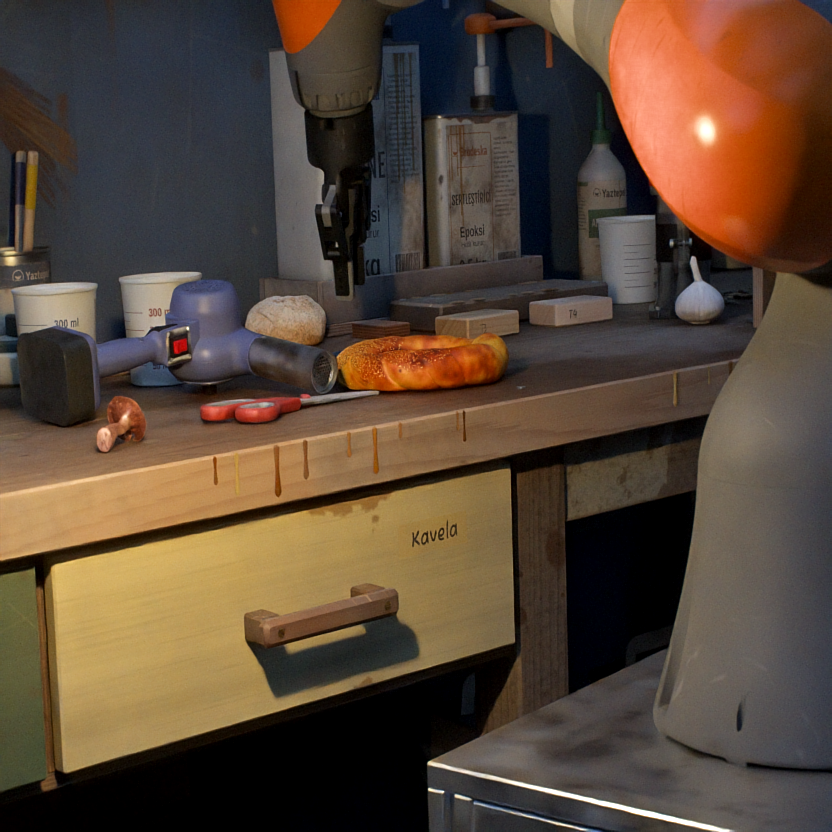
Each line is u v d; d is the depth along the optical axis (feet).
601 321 7.865
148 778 7.200
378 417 5.715
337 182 6.674
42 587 5.040
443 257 8.300
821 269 4.382
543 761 4.419
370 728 9.160
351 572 5.614
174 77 8.173
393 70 8.004
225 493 5.252
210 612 5.308
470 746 4.549
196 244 8.313
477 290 8.223
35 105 7.767
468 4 9.182
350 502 5.591
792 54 4.126
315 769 8.967
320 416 5.792
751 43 4.150
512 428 5.914
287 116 7.950
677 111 4.205
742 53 4.142
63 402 5.800
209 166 8.322
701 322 7.593
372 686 5.786
